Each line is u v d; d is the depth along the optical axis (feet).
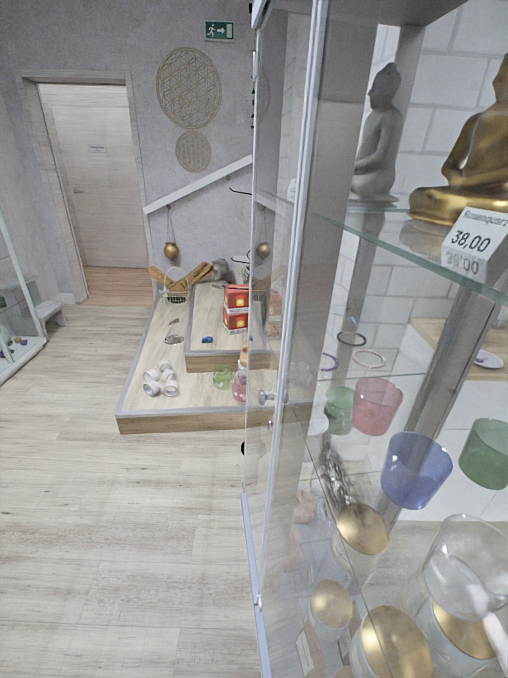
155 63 7.747
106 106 11.833
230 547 4.218
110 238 14.338
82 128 12.155
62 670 3.104
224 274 9.974
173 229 9.827
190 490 4.943
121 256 14.765
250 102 8.152
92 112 11.887
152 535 4.317
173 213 9.583
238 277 9.501
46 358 8.059
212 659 3.229
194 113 8.259
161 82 7.944
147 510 4.629
